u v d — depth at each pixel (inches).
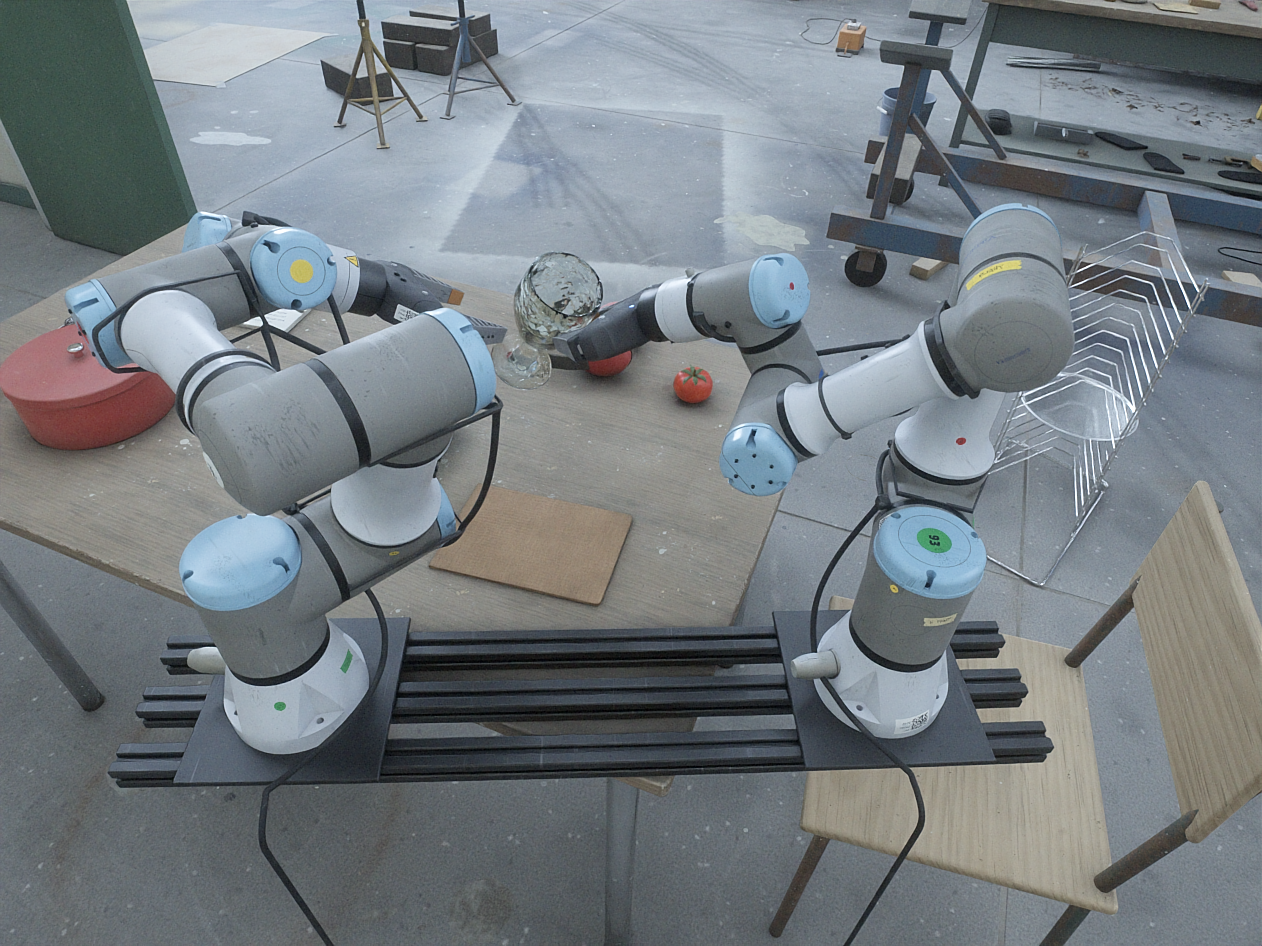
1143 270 102.13
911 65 97.50
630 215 133.71
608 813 37.75
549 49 208.24
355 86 169.10
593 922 52.54
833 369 101.61
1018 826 40.23
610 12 241.14
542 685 31.14
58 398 40.00
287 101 172.02
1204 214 122.54
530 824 57.28
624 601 35.89
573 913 52.91
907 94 99.64
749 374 49.42
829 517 81.66
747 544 38.73
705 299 28.35
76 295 21.60
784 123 170.69
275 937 51.15
